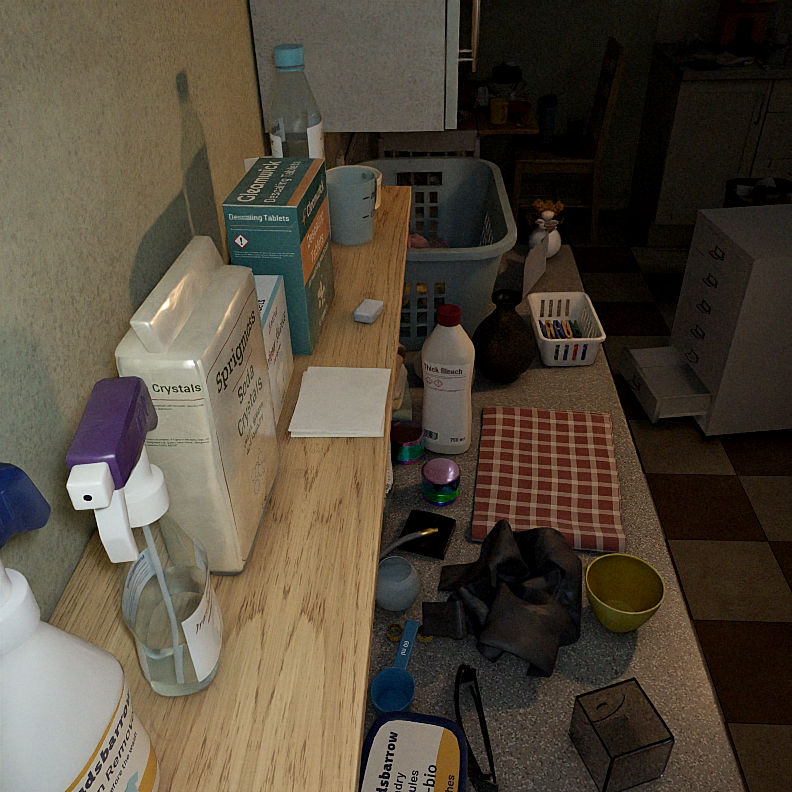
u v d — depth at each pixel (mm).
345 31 1094
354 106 1154
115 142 645
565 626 975
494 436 1348
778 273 2332
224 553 543
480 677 964
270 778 439
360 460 666
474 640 1009
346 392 739
